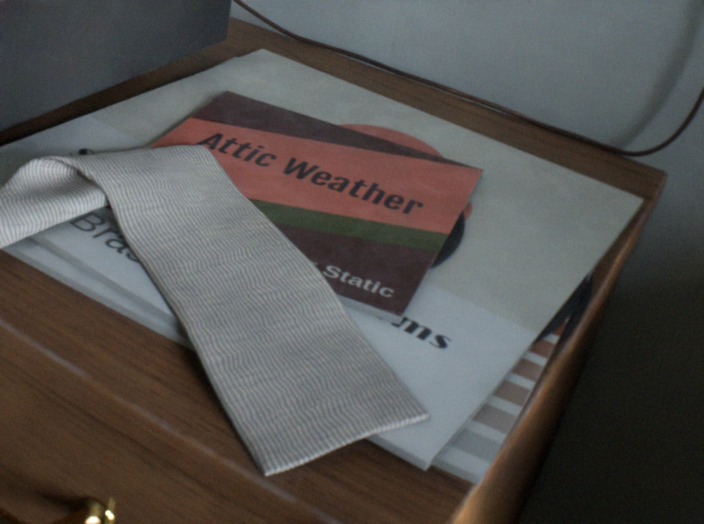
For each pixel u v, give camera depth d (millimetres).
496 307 481
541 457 724
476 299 487
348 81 766
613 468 757
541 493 806
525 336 459
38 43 601
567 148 688
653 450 731
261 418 397
